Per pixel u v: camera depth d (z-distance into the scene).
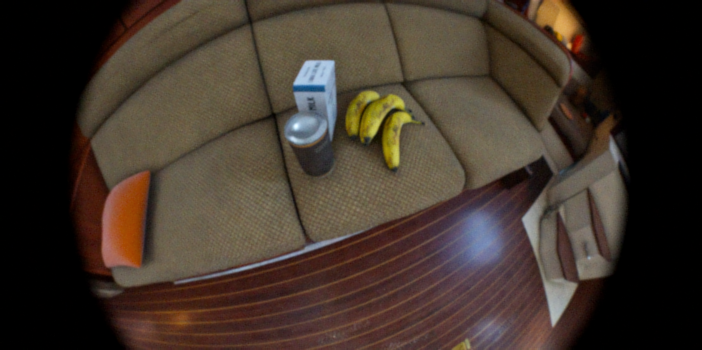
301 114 0.326
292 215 0.393
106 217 0.211
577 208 0.512
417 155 0.440
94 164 0.261
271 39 0.401
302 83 0.308
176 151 0.417
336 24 0.429
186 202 0.379
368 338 0.573
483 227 0.763
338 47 0.457
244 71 0.414
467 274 0.671
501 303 0.583
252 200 0.389
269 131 0.486
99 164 0.278
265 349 0.526
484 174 0.446
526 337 0.454
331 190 0.401
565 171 0.795
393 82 0.549
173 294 0.572
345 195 0.399
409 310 0.622
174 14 0.221
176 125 0.388
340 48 0.460
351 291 0.664
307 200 0.399
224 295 0.620
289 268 0.699
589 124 0.758
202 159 0.433
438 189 0.424
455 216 0.793
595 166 0.406
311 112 0.325
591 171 0.437
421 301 0.636
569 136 0.688
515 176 0.764
